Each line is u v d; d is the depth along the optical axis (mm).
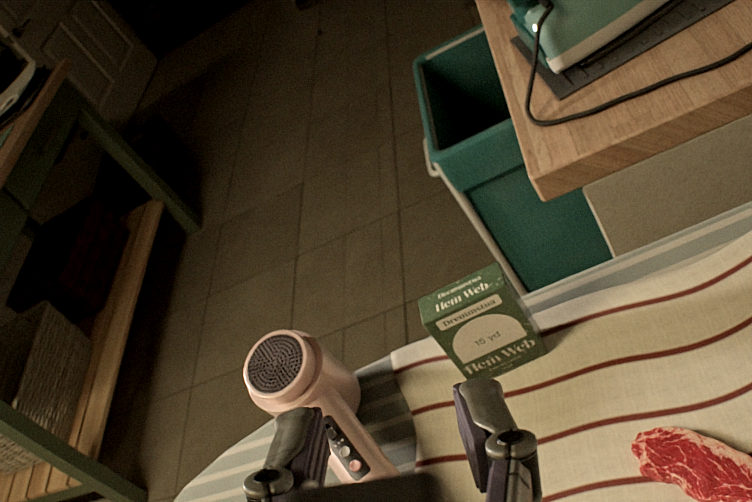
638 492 457
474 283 536
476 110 1521
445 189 2289
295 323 2247
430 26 3067
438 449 567
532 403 549
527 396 556
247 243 2696
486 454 163
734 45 675
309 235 2515
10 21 3595
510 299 528
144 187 2782
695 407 474
